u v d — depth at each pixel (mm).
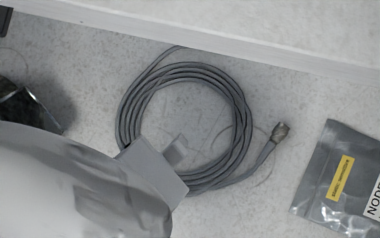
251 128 836
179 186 657
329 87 843
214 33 222
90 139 847
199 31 223
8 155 454
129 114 845
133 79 854
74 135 849
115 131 843
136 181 527
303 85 844
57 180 470
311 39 220
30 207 454
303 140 836
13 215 450
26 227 456
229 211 829
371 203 814
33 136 480
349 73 230
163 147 842
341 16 220
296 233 822
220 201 831
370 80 232
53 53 863
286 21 221
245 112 839
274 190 830
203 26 222
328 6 221
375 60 218
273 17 221
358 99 839
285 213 826
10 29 869
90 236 480
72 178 480
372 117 836
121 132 842
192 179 832
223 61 852
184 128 844
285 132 825
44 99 856
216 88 844
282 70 848
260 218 827
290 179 831
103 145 846
